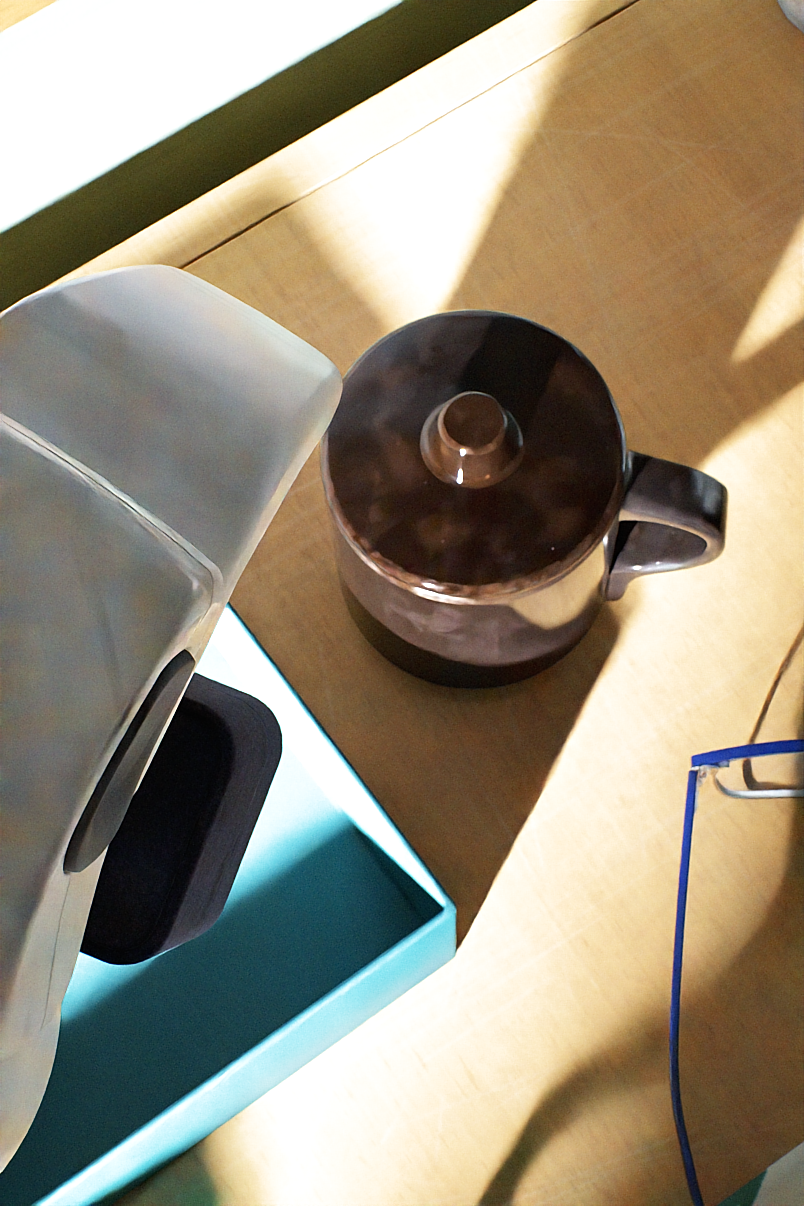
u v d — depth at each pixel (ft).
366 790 2.777
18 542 1.273
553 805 2.940
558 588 2.769
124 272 1.559
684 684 2.980
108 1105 2.838
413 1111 2.841
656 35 3.229
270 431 1.474
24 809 1.263
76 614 1.270
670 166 3.176
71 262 3.406
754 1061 2.852
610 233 3.150
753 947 2.889
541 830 2.932
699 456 3.063
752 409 3.079
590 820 2.935
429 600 2.752
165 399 1.459
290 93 3.375
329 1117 2.840
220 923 2.896
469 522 2.733
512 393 2.773
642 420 3.077
